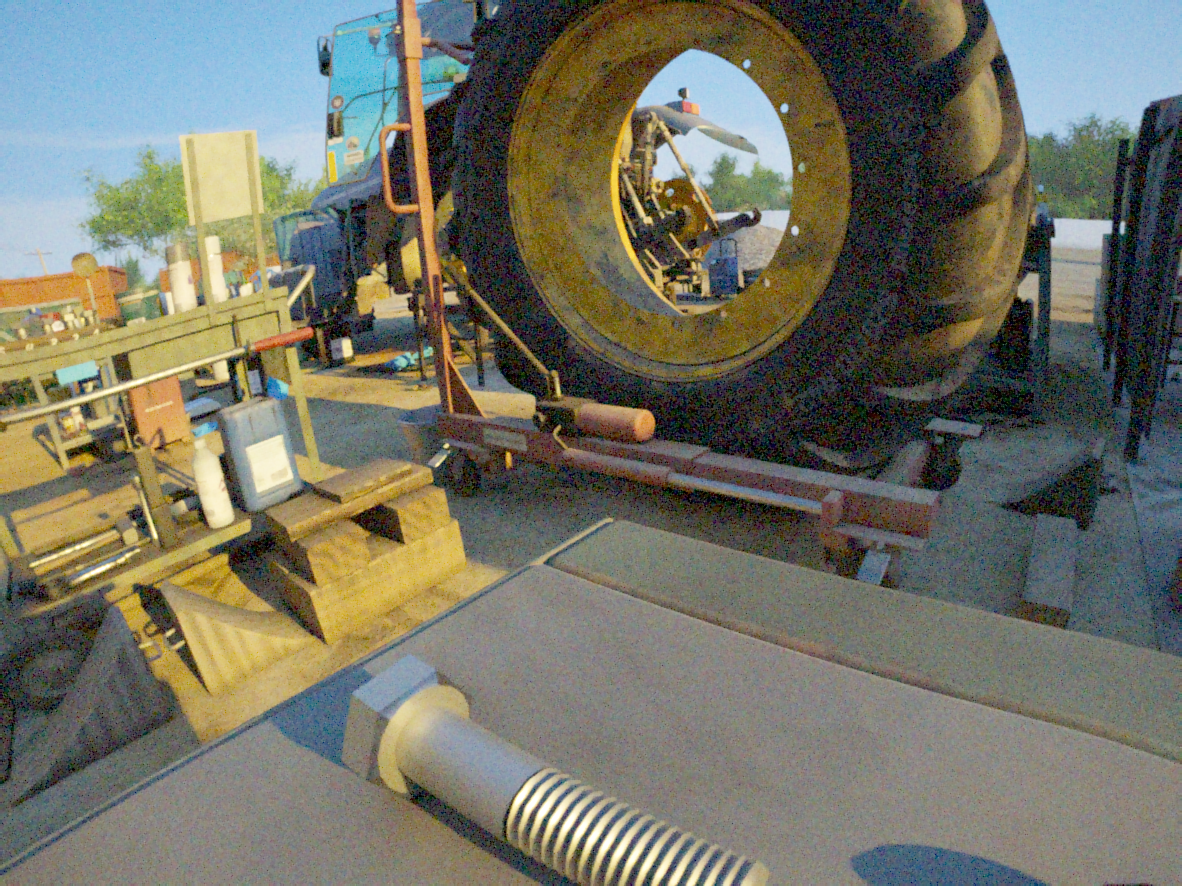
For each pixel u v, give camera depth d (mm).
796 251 1441
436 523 1590
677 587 134
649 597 133
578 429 1705
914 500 1170
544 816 66
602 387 1876
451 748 75
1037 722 80
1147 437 1825
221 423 1484
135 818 75
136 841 72
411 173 1845
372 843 74
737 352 1641
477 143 1855
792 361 1455
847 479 1303
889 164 1133
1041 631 100
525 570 150
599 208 2134
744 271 6991
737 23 1291
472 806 70
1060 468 1616
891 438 1469
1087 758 71
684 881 57
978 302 1121
